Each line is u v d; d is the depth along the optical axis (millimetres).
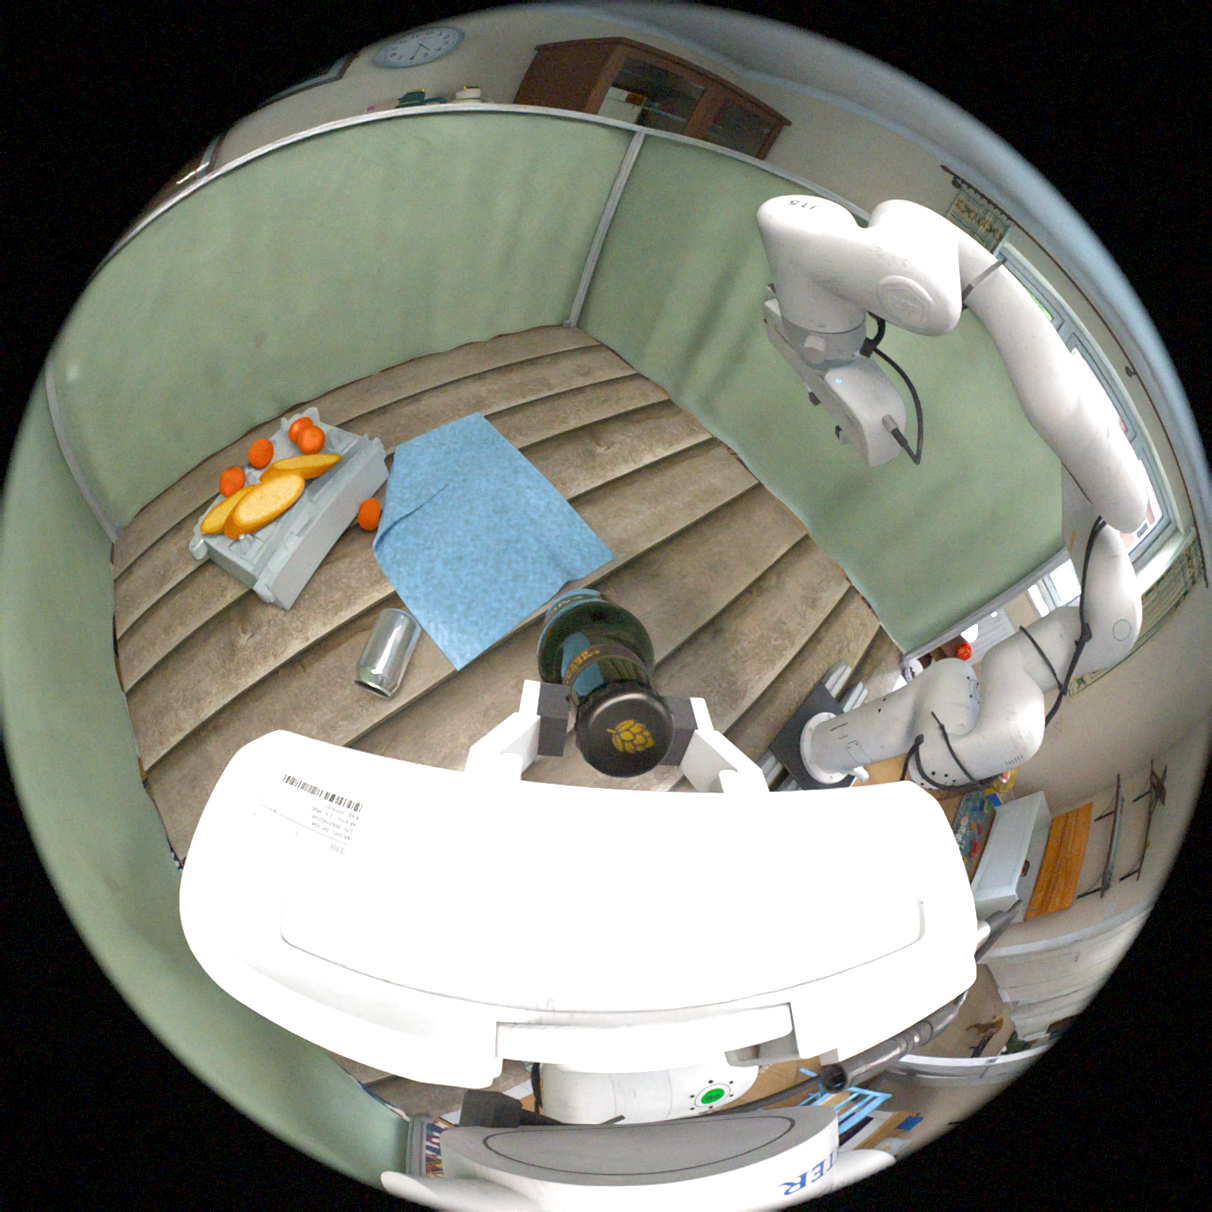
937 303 145
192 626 485
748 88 655
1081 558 221
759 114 691
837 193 1000
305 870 59
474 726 581
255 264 357
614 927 67
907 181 681
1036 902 1014
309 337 611
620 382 1021
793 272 211
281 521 521
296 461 535
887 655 872
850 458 789
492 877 71
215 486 594
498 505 741
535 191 622
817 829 91
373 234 500
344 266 526
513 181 561
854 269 170
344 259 511
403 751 537
